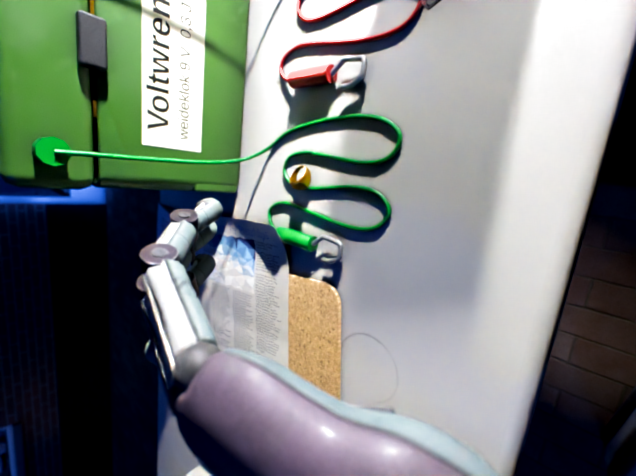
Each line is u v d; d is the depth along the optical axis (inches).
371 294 10.65
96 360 141.57
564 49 6.80
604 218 27.43
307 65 11.87
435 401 9.38
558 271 7.22
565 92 6.84
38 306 121.98
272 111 13.42
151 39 11.30
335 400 3.71
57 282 124.81
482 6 7.79
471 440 8.74
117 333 134.49
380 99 9.89
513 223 7.68
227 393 3.49
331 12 10.75
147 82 11.49
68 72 9.80
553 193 7.11
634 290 26.49
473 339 8.51
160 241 5.78
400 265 9.84
